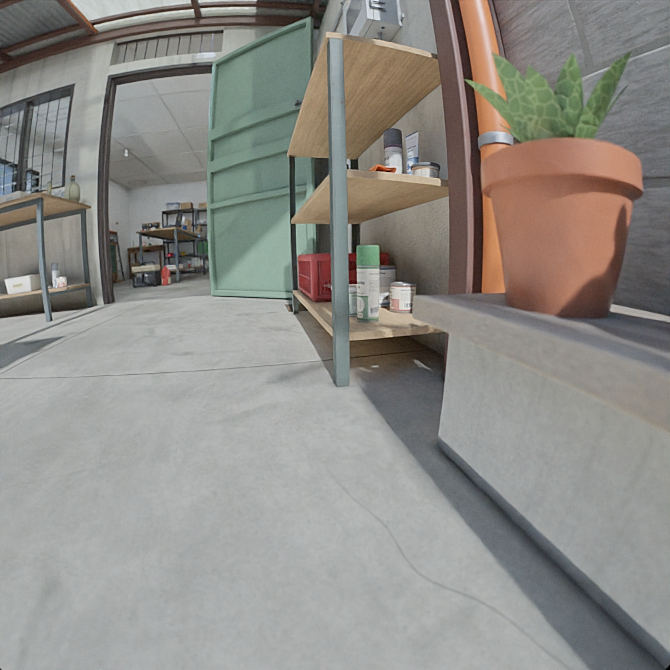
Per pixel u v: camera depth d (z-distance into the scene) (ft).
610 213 0.616
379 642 0.517
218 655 0.457
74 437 1.329
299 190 5.914
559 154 0.610
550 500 0.715
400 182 1.997
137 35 5.493
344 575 0.742
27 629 0.330
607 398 0.437
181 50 7.057
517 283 0.884
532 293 0.830
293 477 1.220
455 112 1.696
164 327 4.157
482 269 1.893
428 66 1.915
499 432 0.975
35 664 0.255
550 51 1.090
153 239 24.611
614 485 0.513
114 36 5.171
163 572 0.685
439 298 1.151
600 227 0.637
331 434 1.561
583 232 0.662
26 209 4.787
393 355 2.815
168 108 10.903
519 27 1.212
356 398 1.976
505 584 0.626
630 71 0.715
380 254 3.534
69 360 2.614
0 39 3.395
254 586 0.691
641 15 0.525
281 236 6.465
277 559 0.799
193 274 22.805
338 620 0.589
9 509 0.710
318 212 3.488
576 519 0.607
